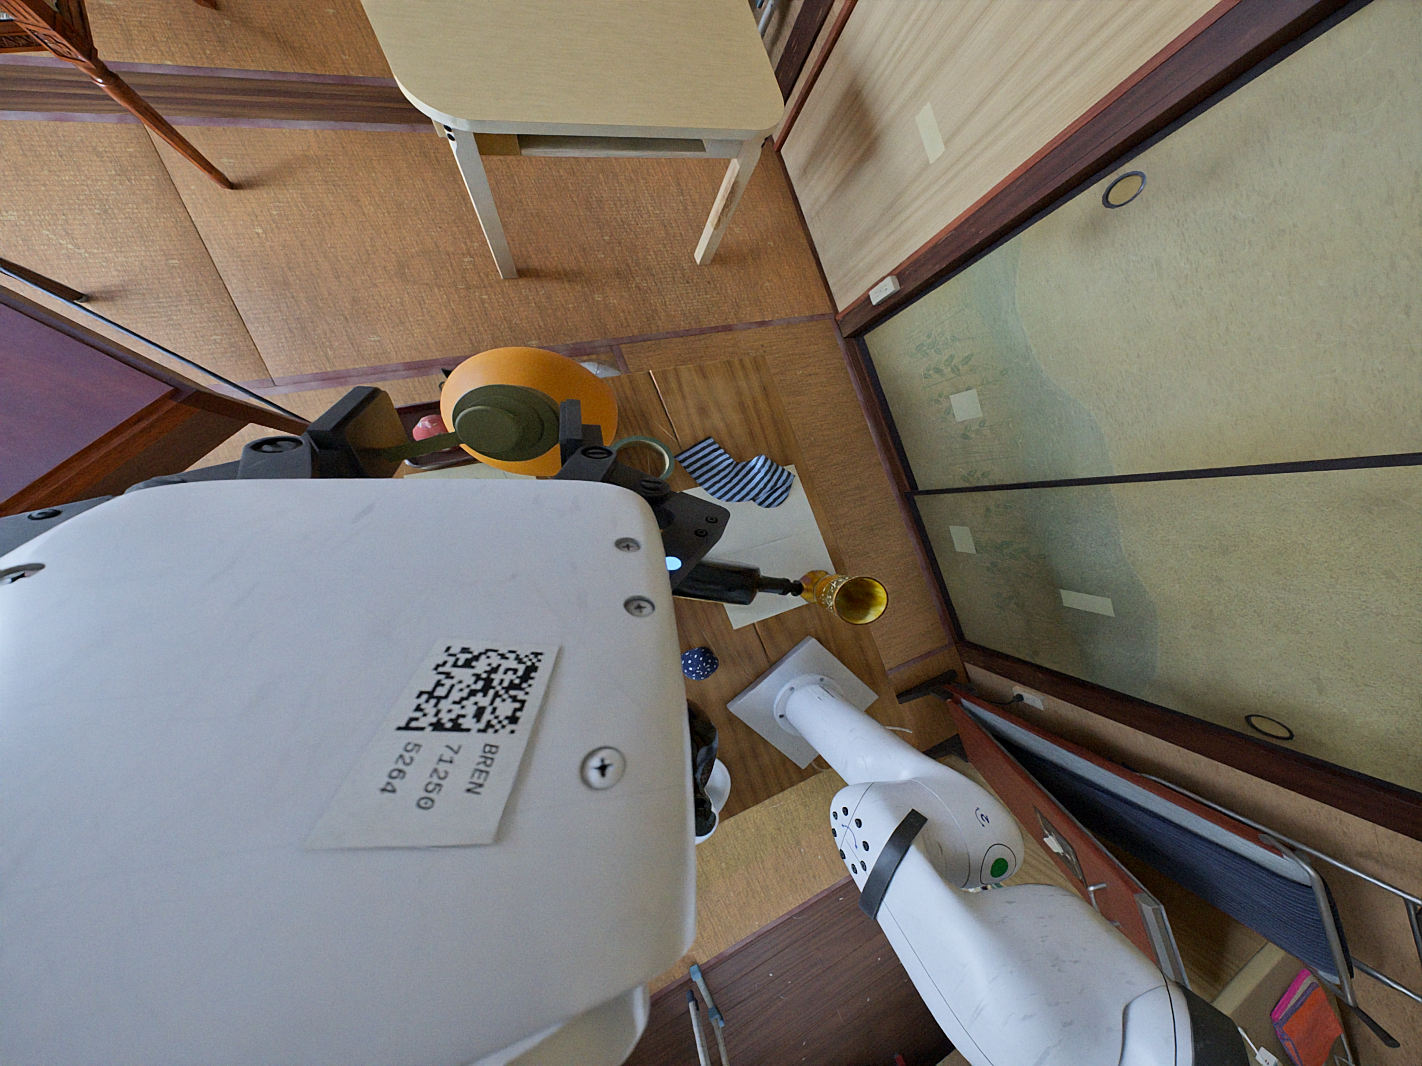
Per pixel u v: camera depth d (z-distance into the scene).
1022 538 1.221
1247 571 0.813
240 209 1.014
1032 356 1.034
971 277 1.090
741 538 0.637
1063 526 1.099
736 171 0.990
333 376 1.059
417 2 0.683
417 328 1.119
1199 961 0.898
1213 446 0.810
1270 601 0.801
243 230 1.014
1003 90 0.850
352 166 1.085
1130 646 1.068
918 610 1.596
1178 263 0.757
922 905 0.285
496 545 0.072
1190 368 0.796
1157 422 0.871
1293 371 0.690
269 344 1.023
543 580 0.067
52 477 0.516
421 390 1.118
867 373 1.554
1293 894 0.775
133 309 0.950
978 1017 0.237
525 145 0.819
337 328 1.066
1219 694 0.936
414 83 0.679
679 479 0.611
